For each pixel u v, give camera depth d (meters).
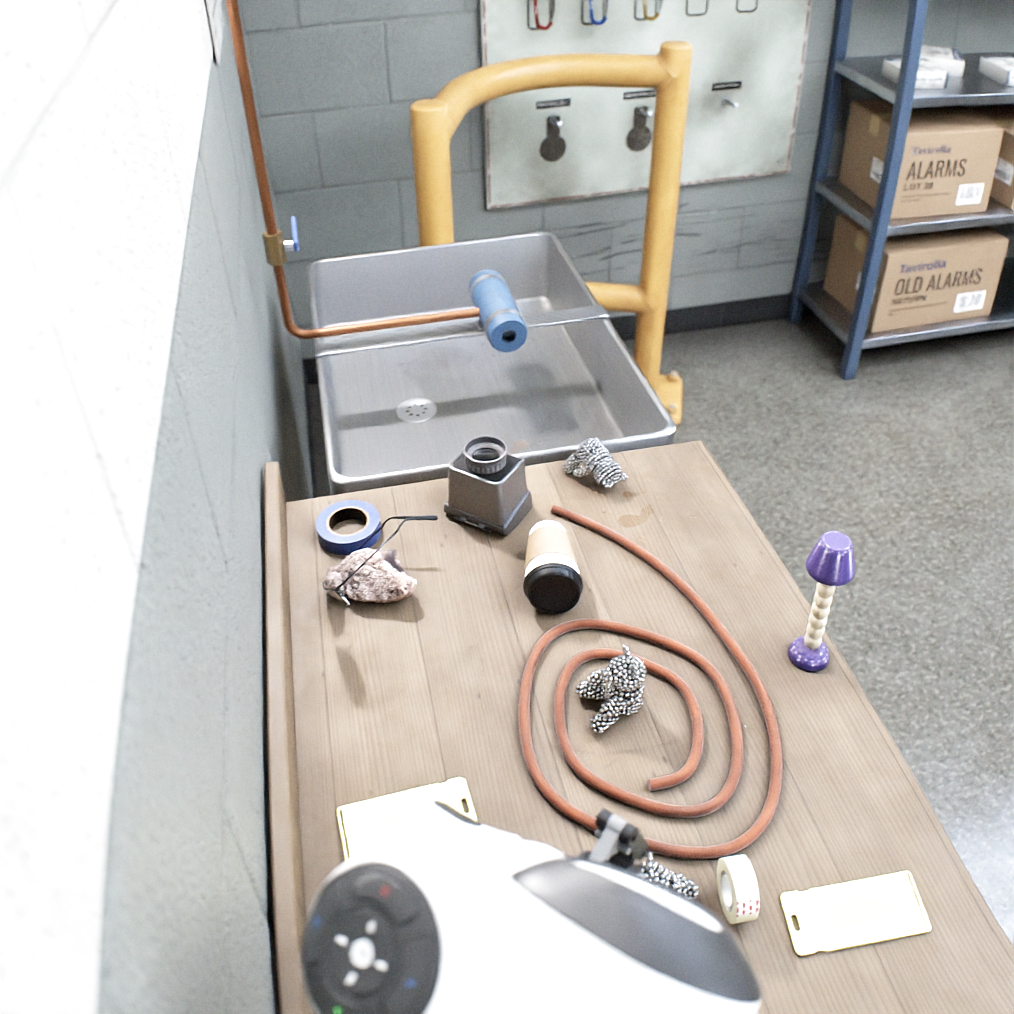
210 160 1.121
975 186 2.611
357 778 0.888
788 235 3.032
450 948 0.327
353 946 0.343
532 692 0.958
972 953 0.697
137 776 0.423
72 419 0.408
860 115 2.695
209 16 1.329
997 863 1.586
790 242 3.049
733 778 0.851
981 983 0.678
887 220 2.585
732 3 2.547
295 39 2.438
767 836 0.811
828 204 2.991
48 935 0.277
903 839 0.792
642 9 2.518
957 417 2.707
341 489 1.263
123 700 0.430
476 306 1.555
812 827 0.814
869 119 2.650
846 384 2.877
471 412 1.621
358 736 0.927
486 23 2.473
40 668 0.323
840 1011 0.672
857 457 2.587
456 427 1.587
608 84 2.306
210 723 0.618
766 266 3.087
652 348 2.706
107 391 0.475
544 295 1.936
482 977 0.325
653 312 2.635
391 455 1.534
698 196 2.897
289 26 2.418
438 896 0.340
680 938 0.336
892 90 2.433
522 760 0.894
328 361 1.784
